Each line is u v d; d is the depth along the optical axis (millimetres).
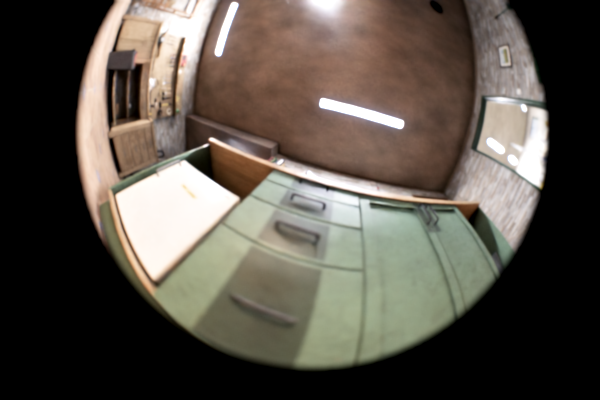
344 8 1564
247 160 702
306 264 246
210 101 2422
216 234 249
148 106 1065
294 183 600
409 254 265
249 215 363
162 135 1758
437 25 1214
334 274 222
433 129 1665
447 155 1662
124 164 542
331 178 1900
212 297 78
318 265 248
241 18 1905
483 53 786
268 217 380
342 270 234
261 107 2185
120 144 489
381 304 113
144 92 929
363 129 1927
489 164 788
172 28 1163
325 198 541
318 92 1952
